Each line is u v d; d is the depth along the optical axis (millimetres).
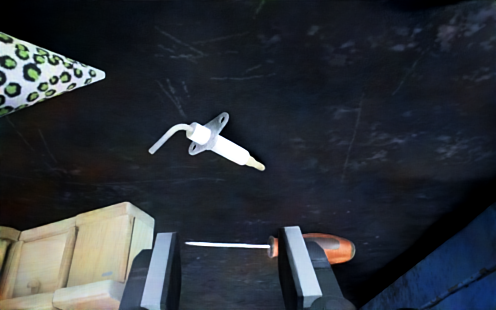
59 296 294
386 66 212
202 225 360
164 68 210
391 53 205
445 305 326
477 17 188
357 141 264
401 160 282
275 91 225
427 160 283
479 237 291
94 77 206
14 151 266
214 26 190
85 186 303
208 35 194
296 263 127
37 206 326
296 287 117
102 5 180
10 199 316
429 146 270
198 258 422
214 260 427
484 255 285
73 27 189
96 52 201
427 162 285
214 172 291
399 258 431
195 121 244
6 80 173
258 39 196
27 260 341
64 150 266
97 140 258
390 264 445
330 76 217
